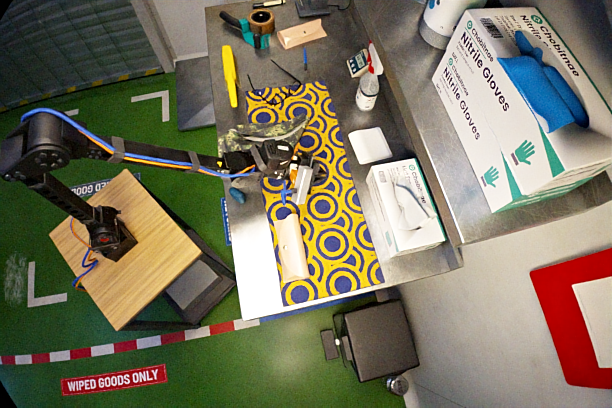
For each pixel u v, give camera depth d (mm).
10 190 1785
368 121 1046
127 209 974
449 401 1103
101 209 763
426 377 1302
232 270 1699
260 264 852
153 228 957
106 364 1478
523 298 645
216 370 1511
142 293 883
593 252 459
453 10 458
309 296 828
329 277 849
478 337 849
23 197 1774
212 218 1800
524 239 617
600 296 440
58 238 924
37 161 445
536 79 334
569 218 498
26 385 1382
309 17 1219
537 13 388
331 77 1107
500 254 702
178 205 1818
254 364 1533
